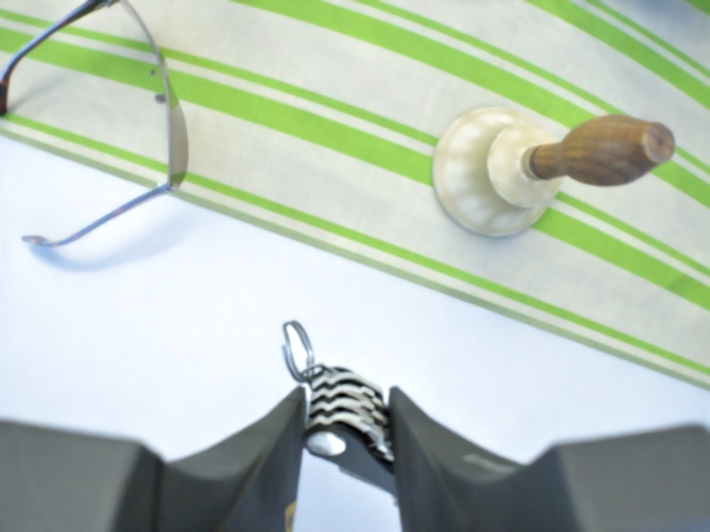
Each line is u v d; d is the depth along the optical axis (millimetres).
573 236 274
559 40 255
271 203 267
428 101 260
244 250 272
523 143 207
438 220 271
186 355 281
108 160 260
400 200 269
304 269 274
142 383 283
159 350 280
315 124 261
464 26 253
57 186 262
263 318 278
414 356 284
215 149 262
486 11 252
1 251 267
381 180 267
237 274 274
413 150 264
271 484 87
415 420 105
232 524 58
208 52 252
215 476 58
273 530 88
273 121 260
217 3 248
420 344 283
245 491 66
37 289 272
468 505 59
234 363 282
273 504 88
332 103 259
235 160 263
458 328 282
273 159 263
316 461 294
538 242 274
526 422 294
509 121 242
